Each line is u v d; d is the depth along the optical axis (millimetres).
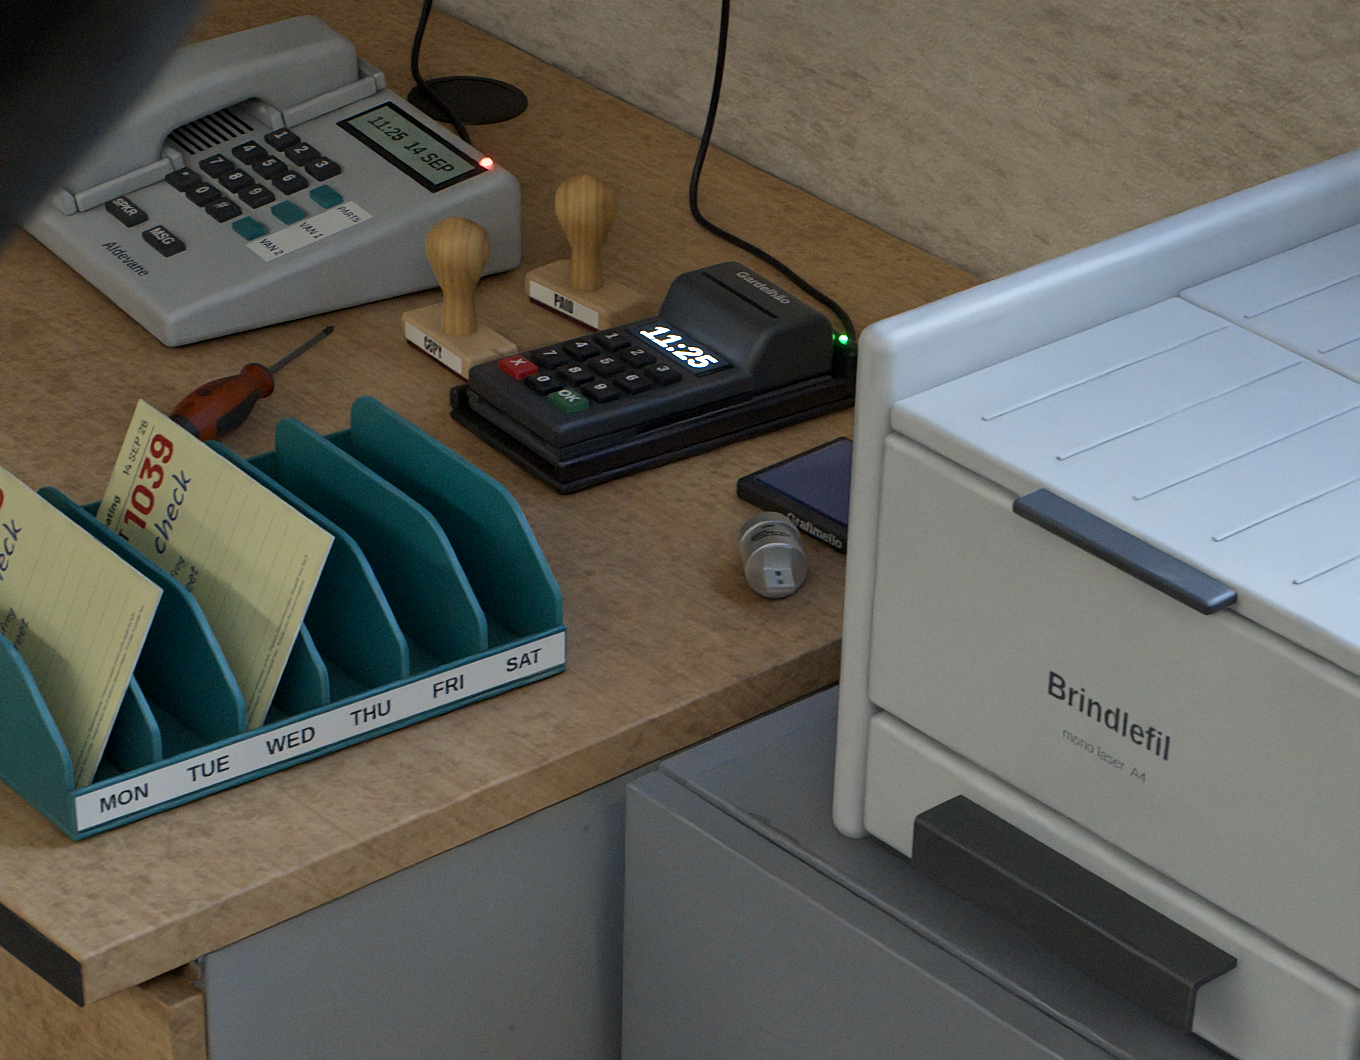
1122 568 1416
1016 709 1510
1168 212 2001
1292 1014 1461
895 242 2124
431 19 2326
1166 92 1970
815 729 1703
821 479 1867
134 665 1567
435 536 1679
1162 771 1464
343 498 1727
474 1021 1714
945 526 1498
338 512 1735
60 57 121
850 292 2068
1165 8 1949
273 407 1907
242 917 1573
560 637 1708
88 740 1581
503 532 1713
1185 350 1555
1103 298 1568
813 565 1823
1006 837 1527
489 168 2016
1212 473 1470
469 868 1665
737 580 1805
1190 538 1426
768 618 1779
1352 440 1502
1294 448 1493
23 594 1614
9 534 1622
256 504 1635
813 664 1766
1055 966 1569
